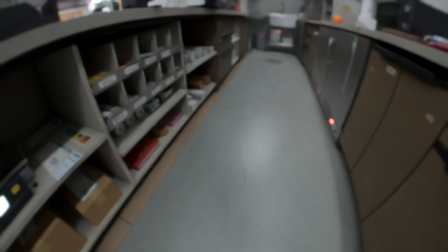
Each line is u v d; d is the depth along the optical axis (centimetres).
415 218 22.1
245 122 126.6
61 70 42.7
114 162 64.5
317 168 86.5
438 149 19.9
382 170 45.1
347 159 77.0
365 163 58.6
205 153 102.0
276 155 97.6
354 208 62.2
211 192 79.7
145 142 92.1
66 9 184.6
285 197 74.3
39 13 20.3
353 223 56.2
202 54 128.7
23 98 48.9
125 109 59.2
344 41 90.4
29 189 28.1
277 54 317.5
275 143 106.3
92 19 33.9
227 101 154.3
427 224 17.4
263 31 348.9
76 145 47.4
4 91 38.9
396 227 28.2
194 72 167.2
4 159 29.8
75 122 59.1
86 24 32.8
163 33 76.4
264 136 112.5
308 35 197.7
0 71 18.8
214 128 121.9
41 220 34.6
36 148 45.6
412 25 40.8
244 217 68.0
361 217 49.6
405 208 27.5
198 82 147.4
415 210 23.2
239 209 71.4
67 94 49.3
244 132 116.9
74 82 43.3
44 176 35.6
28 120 53.0
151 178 87.1
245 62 262.2
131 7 47.8
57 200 60.1
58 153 43.7
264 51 338.3
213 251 56.3
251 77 204.4
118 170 68.1
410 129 32.9
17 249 23.4
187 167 93.3
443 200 15.1
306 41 223.9
